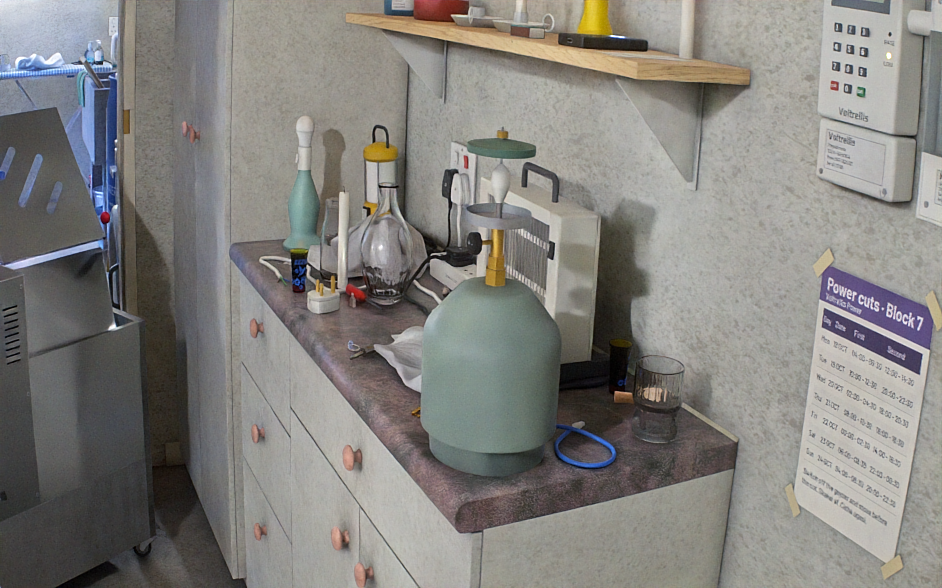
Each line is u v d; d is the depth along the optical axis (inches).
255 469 94.43
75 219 101.86
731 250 58.63
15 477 91.44
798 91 52.46
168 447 133.64
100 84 213.31
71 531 98.76
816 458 52.47
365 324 74.84
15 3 261.10
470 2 88.06
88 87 224.91
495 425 52.00
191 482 130.54
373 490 64.14
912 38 43.18
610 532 55.32
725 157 58.60
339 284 82.66
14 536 91.91
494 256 53.83
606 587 56.12
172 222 128.30
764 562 56.81
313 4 95.20
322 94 97.59
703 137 60.38
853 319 49.55
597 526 54.76
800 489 53.71
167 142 125.79
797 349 53.79
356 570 64.94
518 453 53.26
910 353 45.91
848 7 45.51
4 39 261.78
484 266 74.54
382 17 85.03
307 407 76.69
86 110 232.14
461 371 51.80
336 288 82.78
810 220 52.32
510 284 54.45
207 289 105.44
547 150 77.58
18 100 267.68
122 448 104.07
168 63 123.67
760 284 56.40
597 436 57.72
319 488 75.17
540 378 52.46
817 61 50.90
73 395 97.15
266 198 97.16
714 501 58.80
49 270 98.24
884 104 44.00
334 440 70.97
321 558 76.04
